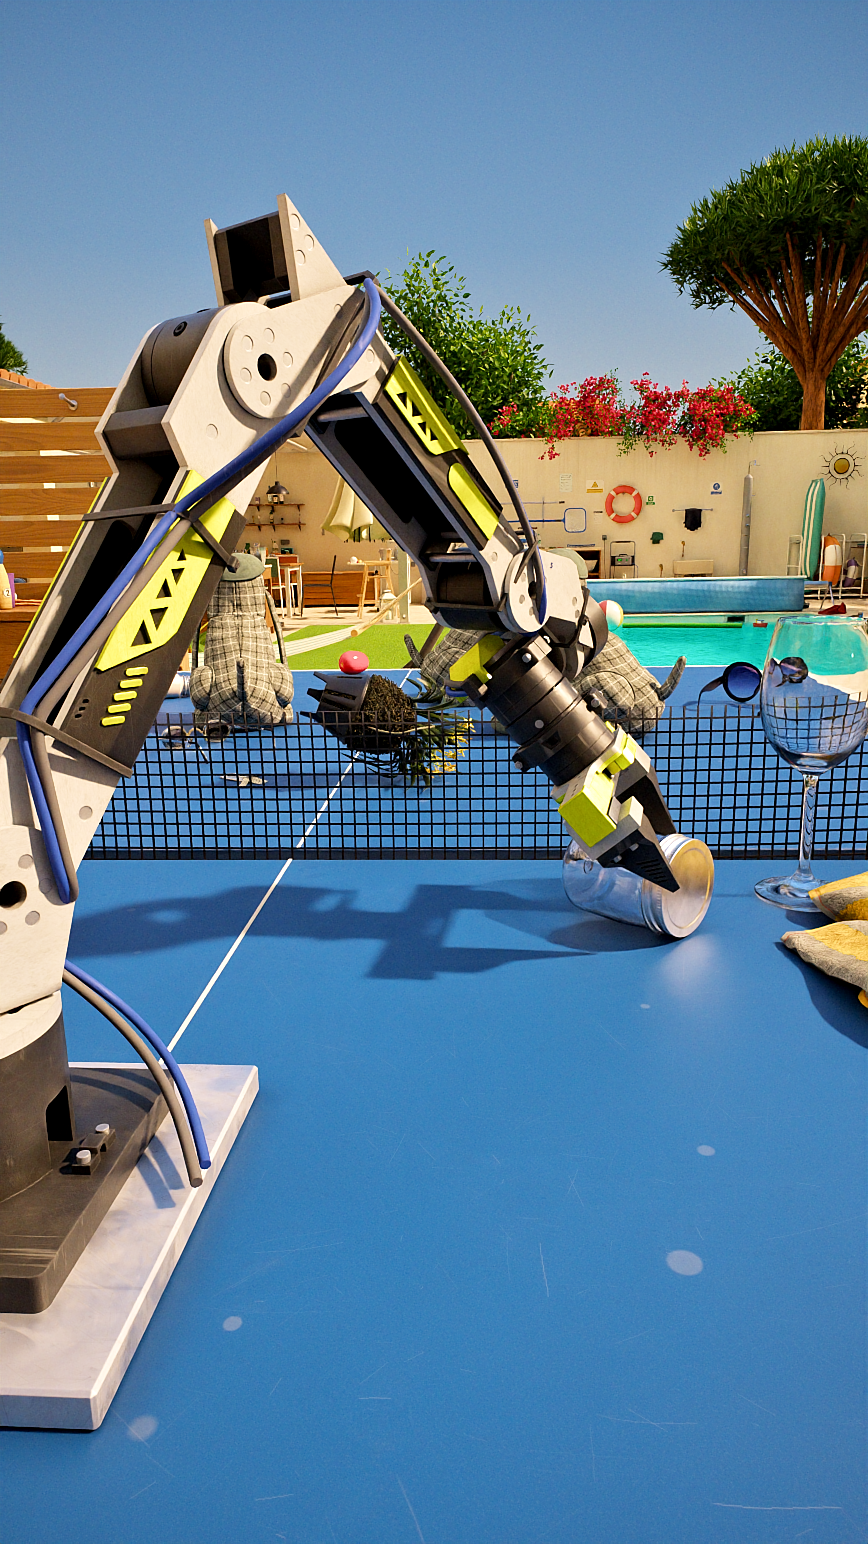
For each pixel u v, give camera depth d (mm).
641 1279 391
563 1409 334
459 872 869
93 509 469
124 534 483
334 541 16769
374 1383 345
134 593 407
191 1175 411
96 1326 353
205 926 757
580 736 683
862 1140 478
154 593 427
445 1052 564
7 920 396
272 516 16635
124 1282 373
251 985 654
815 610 13666
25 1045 397
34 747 390
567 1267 398
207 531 436
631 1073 539
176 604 437
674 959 683
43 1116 409
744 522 16126
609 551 16566
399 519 628
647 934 726
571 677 727
